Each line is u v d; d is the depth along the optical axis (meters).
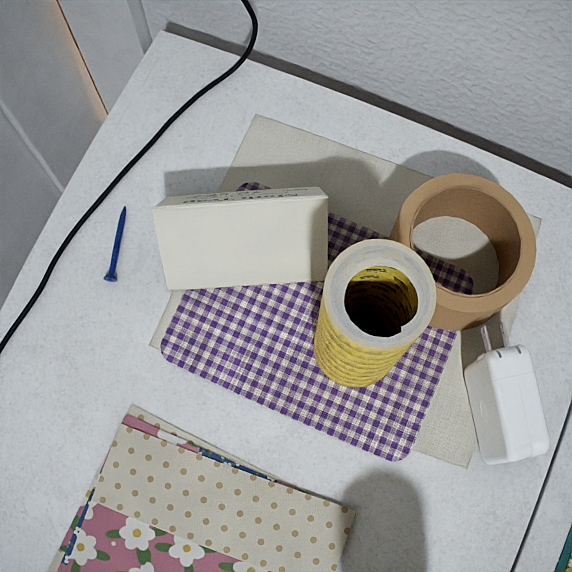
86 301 0.479
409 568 0.426
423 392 0.459
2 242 0.767
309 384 0.461
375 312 0.459
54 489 0.441
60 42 0.690
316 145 0.513
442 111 0.579
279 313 0.474
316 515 0.433
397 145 0.513
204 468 0.442
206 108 0.523
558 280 0.483
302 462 0.447
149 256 0.488
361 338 0.335
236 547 0.427
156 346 0.469
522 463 0.445
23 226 0.801
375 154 0.511
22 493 0.440
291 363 0.465
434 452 0.448
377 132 0.516
